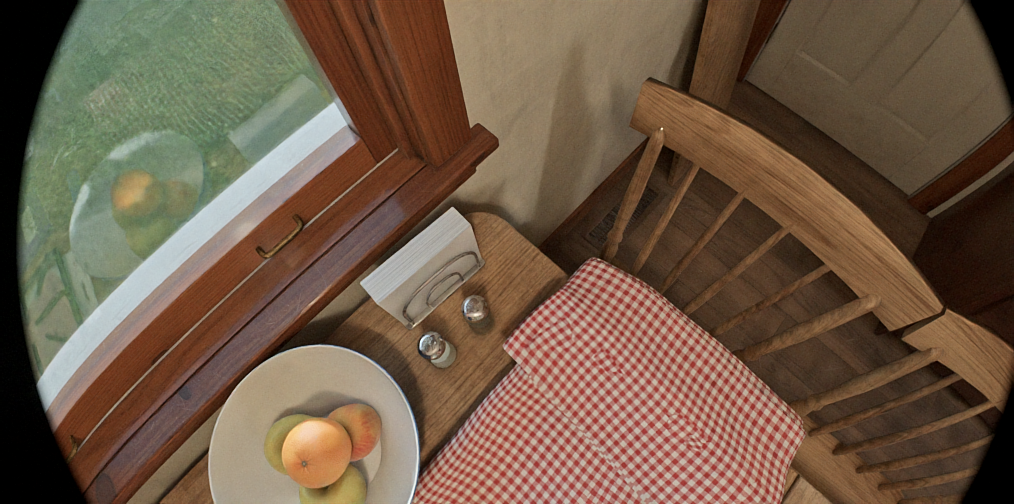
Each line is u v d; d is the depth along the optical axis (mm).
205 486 546
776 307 1387
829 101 1520
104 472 452
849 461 808
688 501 502
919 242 1460
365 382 560
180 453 582
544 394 562
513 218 1023
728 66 1250
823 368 1308
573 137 973
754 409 551
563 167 1055
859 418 701
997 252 954
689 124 599
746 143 560
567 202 1289
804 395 1280
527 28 574
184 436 489
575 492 526
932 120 1277
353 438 507
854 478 795
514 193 925
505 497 536
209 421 593
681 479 514
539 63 657
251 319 529
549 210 1203
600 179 1408
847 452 777
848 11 1257
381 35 399
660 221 769
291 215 539
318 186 544
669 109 602
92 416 458
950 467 1163
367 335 624
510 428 556
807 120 1648
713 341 593
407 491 492
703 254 1461
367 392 564
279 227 536
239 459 505
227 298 537
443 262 564
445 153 591
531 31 585
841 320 587
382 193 590
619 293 598
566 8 611
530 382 560
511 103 672
